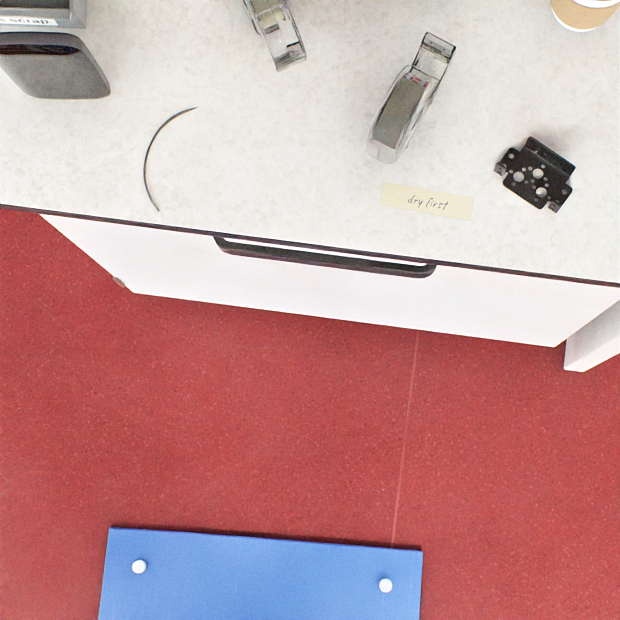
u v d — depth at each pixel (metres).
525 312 1.462
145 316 1.853
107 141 0.965
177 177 0.959
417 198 0.954
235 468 1.816
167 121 0.965
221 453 1.819
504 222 0.950
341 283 1.431
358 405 1.827
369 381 1.833
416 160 0.959
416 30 0.975
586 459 1.811
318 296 1.556
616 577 1.784
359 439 1.820
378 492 1.807
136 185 0.959
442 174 0.957
